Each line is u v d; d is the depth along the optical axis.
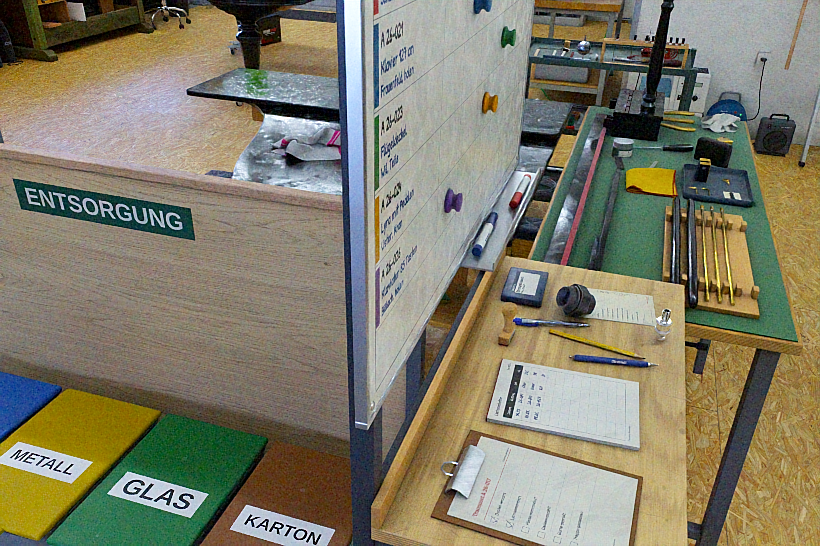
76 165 1.414
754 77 4.837
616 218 1.987
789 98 4.832
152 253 1.470
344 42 0.595
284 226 1.333
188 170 4.327
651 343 1.199
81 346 1.680
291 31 7.986
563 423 1.011
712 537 1.801
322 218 1.297
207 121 5.154
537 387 1.081
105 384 1.718
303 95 2.920
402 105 0.658
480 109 0.986
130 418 1.539
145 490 1.363
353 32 0.533
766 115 4.923
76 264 1.555
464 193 0.981
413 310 0.825
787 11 4.604
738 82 4.881
